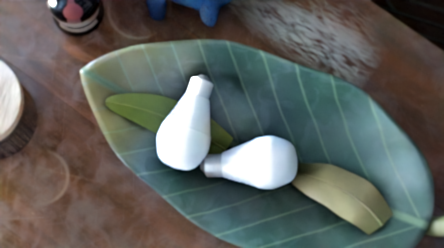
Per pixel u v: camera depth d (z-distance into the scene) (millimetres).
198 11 1408
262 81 1338
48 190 1370
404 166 1313
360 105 1310
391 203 1328
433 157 1374
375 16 1405
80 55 1399
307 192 1330
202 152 1304
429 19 1993
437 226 1310
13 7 1410
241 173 1312
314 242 1321
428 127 1381
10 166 1375
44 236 1360
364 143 1331
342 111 1329
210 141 1358
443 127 1381
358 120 1324
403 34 1401
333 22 1404
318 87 1315
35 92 1391
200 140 1299
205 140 1305
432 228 1311
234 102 1359
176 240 1358
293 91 1333
